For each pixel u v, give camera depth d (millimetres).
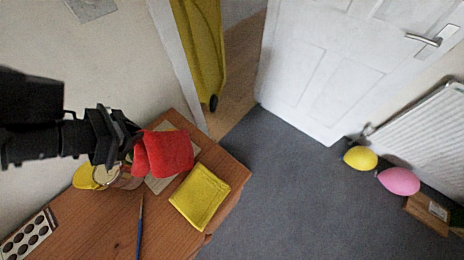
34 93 160
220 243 1038
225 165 477
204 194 413
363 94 900
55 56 298
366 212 1102
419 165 1074
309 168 1294
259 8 2930
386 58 709
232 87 1839
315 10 777
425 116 871
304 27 868
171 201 400
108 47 360
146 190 443
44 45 278
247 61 2103
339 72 909
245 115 1611
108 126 234
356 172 1261
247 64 2068
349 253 980
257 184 1239
